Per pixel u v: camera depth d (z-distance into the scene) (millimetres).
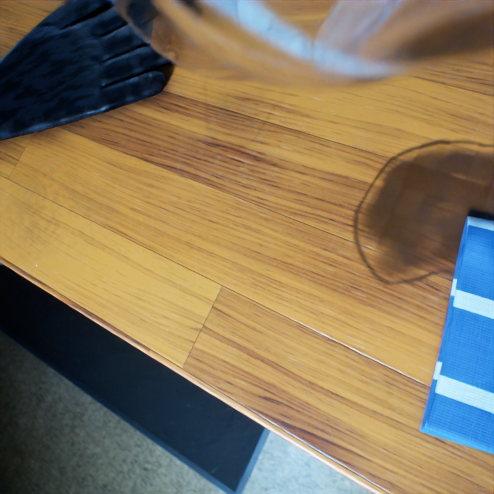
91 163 283
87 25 303
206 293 232
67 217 276
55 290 264
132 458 1420
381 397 192
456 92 220
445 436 179
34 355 1650
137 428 1440
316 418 198
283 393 206
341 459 190
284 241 227
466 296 189
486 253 190
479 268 191
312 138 238
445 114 218
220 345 222
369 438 189
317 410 199
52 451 1517
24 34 343
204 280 235
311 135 239
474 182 204
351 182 224
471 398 178
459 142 212
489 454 173
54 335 1640
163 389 1447
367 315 204
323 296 212
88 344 1583
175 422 1403
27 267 276
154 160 267
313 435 197
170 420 1410
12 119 299
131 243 256
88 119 294
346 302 208
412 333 196
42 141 302
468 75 220
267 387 209
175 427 1399
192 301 234
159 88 272
